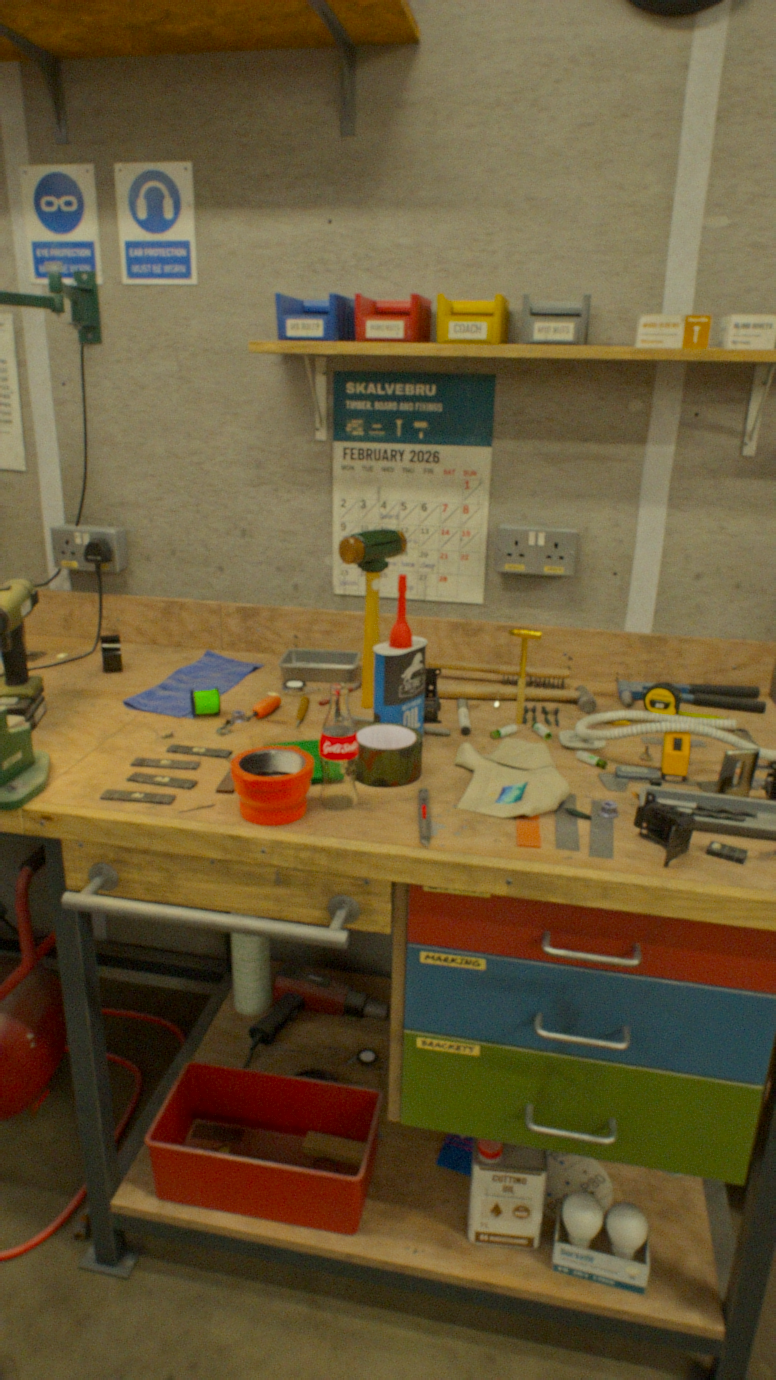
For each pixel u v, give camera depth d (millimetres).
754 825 1136
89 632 1914
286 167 1556
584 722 1452
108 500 1827
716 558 1624
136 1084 1905
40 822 1190
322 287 1609
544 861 1085
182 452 1762
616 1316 1326
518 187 1494
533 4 1407
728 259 1467
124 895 1232
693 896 1035
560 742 1436
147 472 1791
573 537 1617
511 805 1207
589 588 1688
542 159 1474
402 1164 1552
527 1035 1179
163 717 1503
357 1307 1474
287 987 1895
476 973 1164
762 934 1064
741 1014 1104
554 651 1721
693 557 1631
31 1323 1438
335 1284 1510
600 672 1716
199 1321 1447
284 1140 1592
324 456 1708
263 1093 1585
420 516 1704
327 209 1565
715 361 1420
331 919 1175
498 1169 1354
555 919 1114
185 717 1503
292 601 1818
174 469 1777
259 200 1582
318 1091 1561
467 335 1425
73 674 1701
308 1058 1786
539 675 1664
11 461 1838
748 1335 1287
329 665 1765
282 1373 1375
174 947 2175
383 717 1353
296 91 1514
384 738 1345
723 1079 1145
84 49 1519
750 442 1545
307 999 1889
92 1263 1530
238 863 1176
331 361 1648
